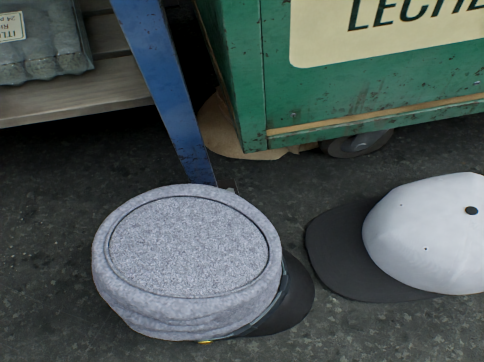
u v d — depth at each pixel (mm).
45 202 652
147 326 441
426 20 346
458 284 514
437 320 535
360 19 331
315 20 323
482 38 380
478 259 490
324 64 369
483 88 451
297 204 631
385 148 680
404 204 534
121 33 499
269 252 452
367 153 661
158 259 401
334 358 516
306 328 536
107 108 449
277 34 329
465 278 503
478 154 666
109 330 545
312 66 368
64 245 612
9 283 585
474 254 490
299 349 523
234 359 520
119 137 715
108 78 460
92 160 692
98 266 391
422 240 505
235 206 448
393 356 515
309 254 579
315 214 621
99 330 546
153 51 349
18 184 672
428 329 530
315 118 441
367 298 548
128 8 309
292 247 595
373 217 568
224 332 476
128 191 657
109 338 540
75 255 603
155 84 383
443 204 517
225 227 436
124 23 320
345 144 624
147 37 335
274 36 330
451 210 510
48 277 587
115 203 646
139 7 310
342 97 417
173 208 436
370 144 625
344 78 392
